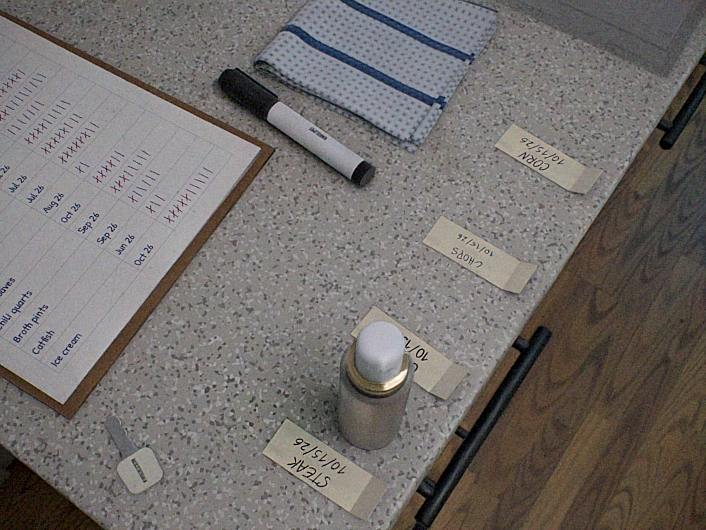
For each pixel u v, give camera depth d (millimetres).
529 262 542
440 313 524
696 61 626
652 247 1587
